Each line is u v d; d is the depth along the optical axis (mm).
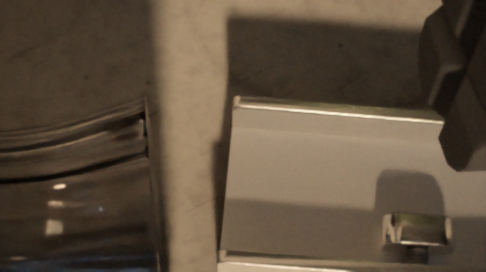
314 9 249
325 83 238
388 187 207
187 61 240
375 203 205
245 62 241
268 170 208
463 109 73
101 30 244
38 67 238
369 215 204
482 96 68
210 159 227
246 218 203
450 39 77
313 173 208
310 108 204
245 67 240
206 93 236
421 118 203
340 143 212
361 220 203
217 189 223
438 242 190
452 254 200
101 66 239
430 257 199
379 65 241
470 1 70
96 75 238
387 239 192
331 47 244
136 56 241
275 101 204
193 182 224
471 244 201
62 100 234
